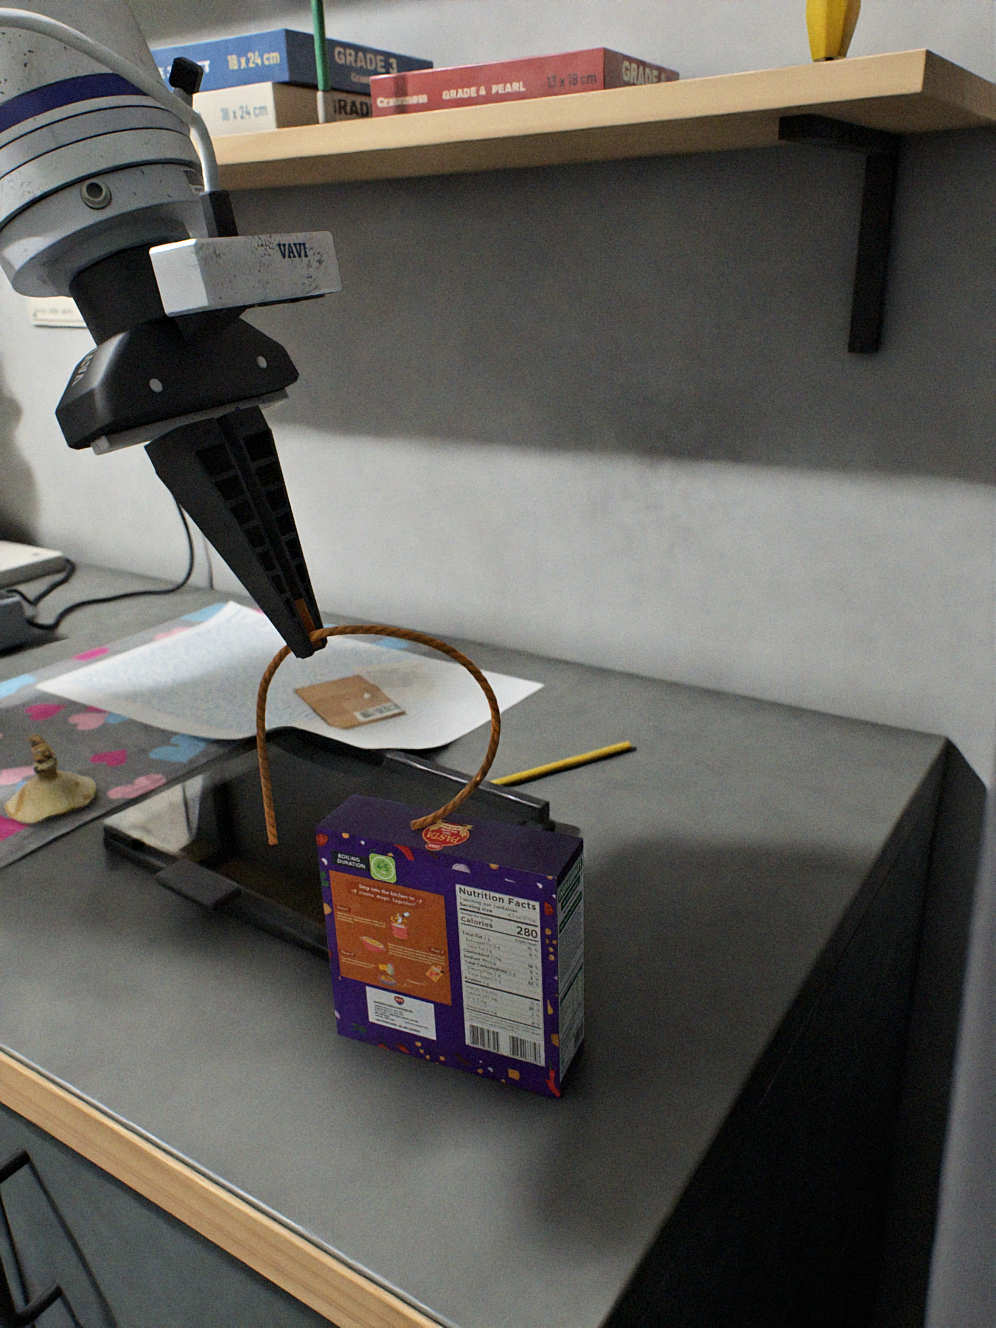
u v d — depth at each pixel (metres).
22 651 1.154
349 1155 0.494
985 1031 0.171
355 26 0.981
